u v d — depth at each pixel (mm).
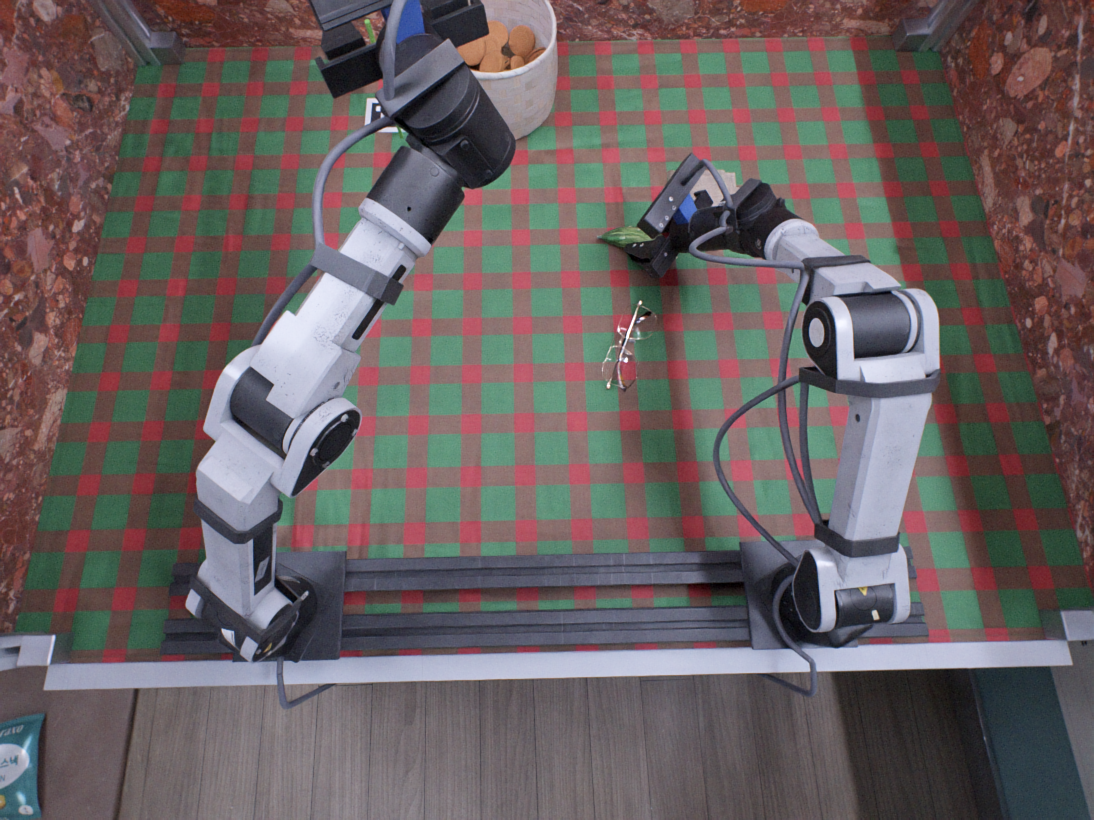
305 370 420
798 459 831
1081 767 1176
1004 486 820
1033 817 1302
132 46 998
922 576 785
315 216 428
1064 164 807
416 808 1451
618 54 1042
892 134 992
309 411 430
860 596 589
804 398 563
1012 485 820
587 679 1536
